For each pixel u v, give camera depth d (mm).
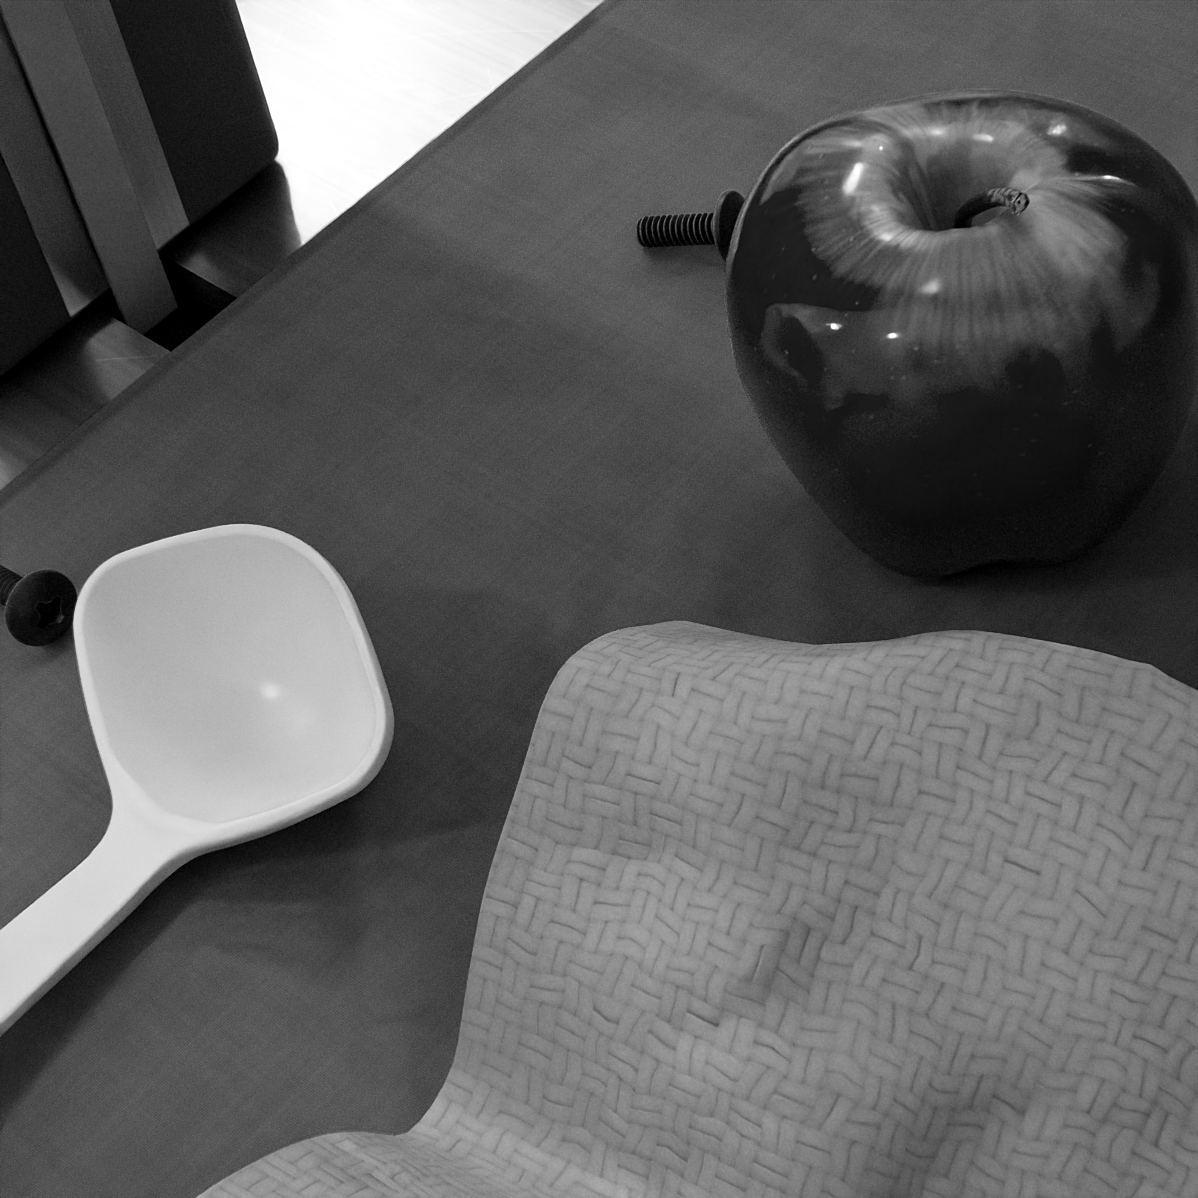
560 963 368
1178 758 355
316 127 537
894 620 428
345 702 422
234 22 503
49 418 493
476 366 483
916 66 520
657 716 367
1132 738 357
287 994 399
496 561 450
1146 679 359
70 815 428
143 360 499
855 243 390
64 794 431
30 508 476
